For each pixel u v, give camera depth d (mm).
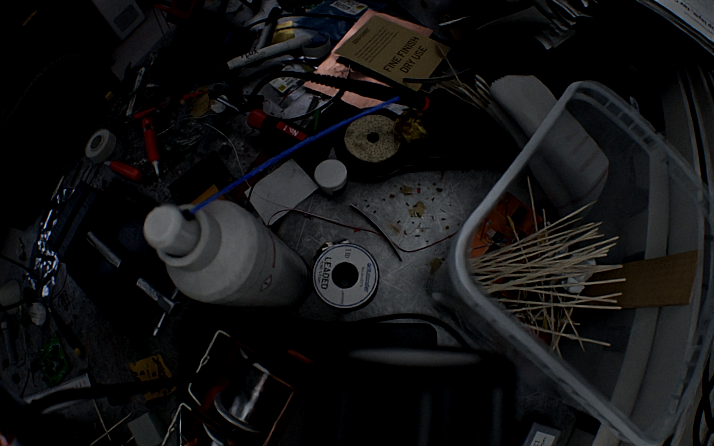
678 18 175
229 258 150
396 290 299
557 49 341
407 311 291
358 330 263
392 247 314
